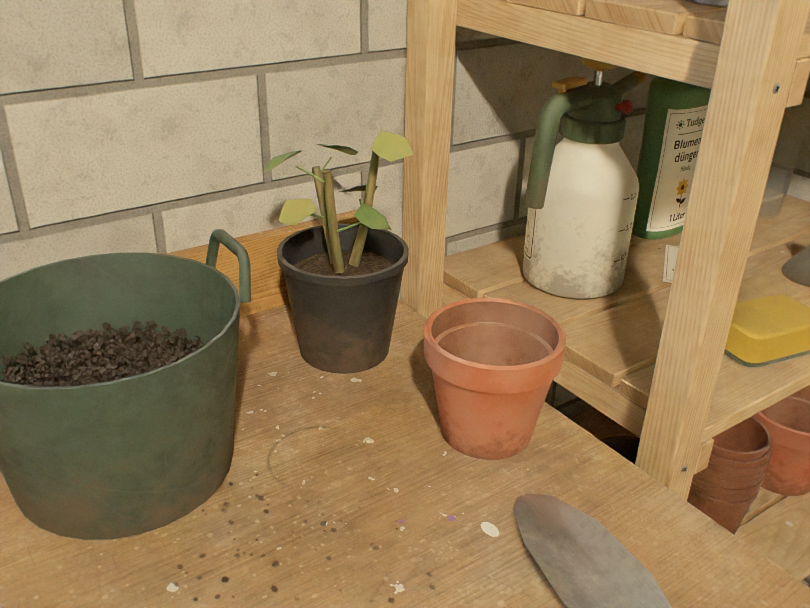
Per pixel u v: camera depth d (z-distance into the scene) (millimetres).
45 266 673
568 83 836
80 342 703
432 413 754
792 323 840
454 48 889
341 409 756
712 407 771
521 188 1109
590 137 885
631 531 624
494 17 827
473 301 726
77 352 665
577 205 897
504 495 657
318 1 825
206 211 849
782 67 572
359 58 880
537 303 950
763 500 1215
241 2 780
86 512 584
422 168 935
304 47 837
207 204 847
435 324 702
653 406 729
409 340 869
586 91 874
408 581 576
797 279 1008
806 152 1324
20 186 733
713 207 623
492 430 672
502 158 1065
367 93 904
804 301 968
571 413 1412
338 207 945
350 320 769
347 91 888
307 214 747
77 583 568
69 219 770
